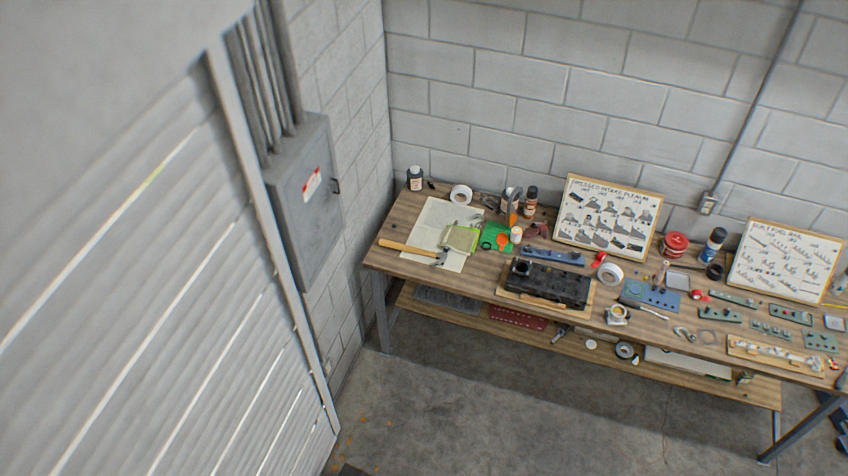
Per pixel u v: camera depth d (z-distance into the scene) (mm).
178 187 1360
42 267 1026
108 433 1293
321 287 2490
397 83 2625
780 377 2225
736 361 2267
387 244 2666
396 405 3084
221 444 1838
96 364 1214
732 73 2050
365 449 2920
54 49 748
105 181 1132
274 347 2075
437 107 2651
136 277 1283
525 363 3251
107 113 876
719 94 2128
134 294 1295
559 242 2702
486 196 2907
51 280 1054
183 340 1510
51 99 766
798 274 2420
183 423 1593
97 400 1240
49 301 1052
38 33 716
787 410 3019
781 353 2248
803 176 2247
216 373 1709
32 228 988
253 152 1541
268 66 1653
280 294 2006
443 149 2831
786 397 3071
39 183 782
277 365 2110
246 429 1971
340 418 3033
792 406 3033
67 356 1127
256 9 1518
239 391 1886
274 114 1756
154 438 1481
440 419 3030
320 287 2479
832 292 2477
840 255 2461
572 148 2563
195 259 1494
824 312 2418
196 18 1019
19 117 723
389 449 2920
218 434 1799
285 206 1760
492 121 2604
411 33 2403
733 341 2301
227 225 1606
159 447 1506
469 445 2933
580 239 2667
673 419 3008
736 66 2024
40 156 773
